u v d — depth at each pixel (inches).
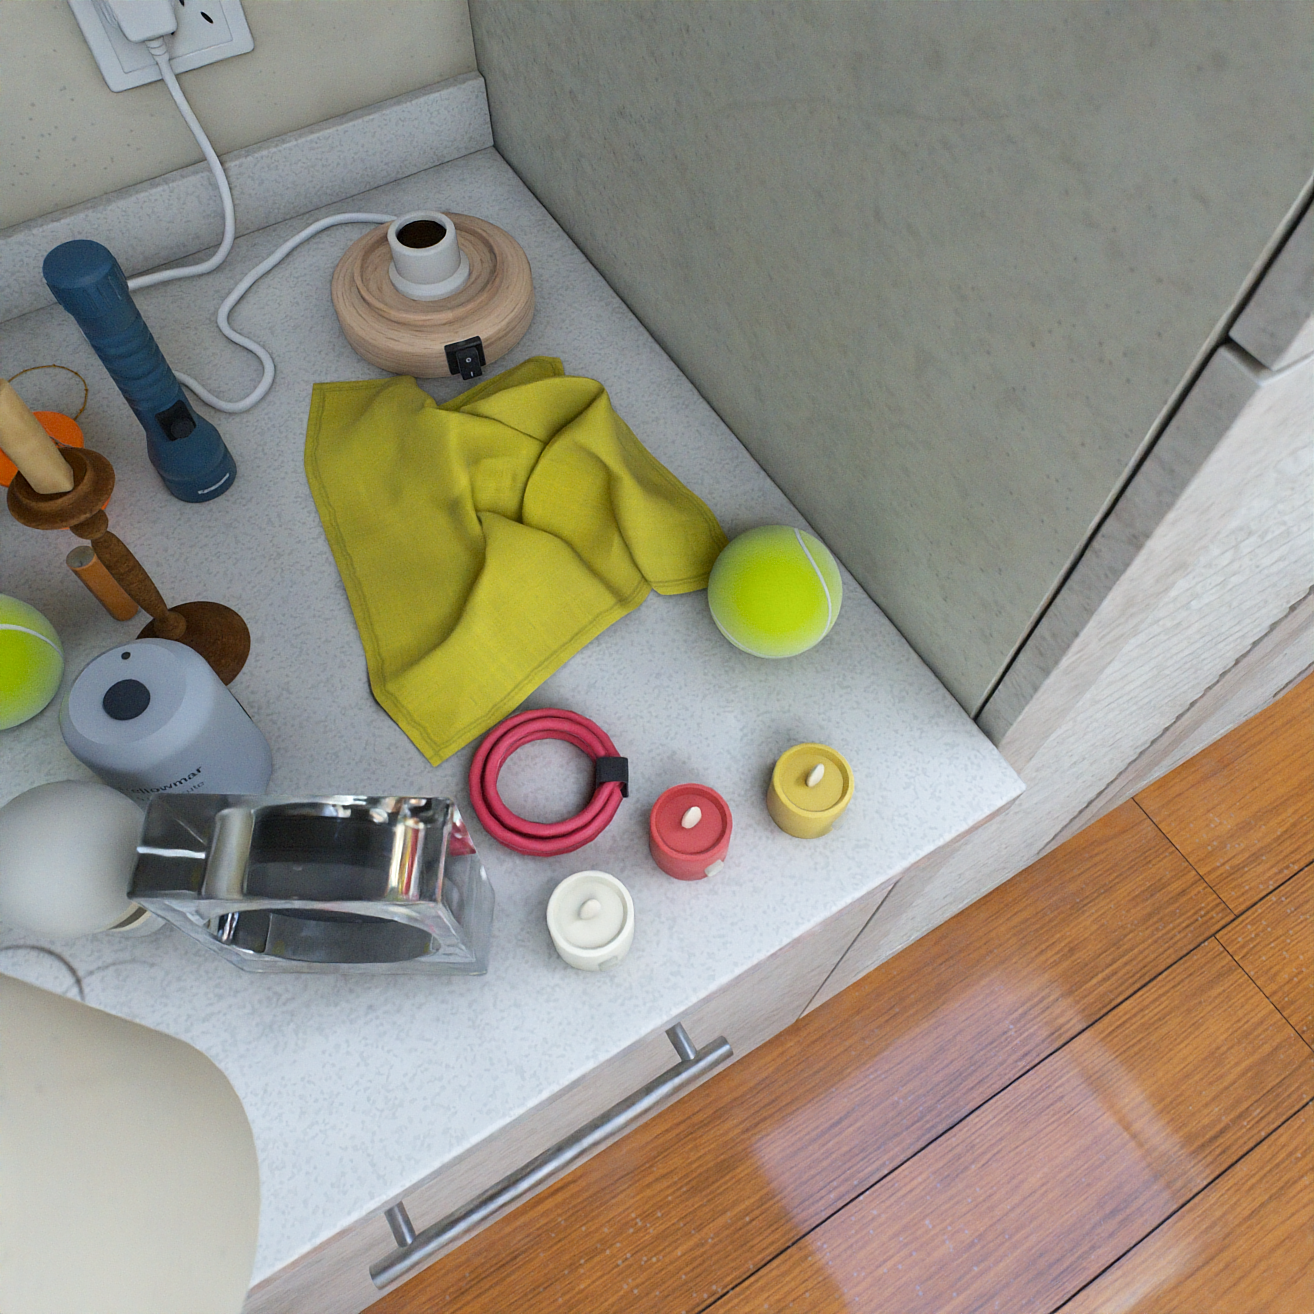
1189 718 36.86
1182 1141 47.86
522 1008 17.71
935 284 15.53
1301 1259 45.66
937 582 19.38
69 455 16.29
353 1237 24.53
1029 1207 46.47
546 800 19.51
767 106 17.09
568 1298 44.54
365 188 27.56
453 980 17.91
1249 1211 46.53
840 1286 44.90
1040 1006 50.64
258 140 25.55
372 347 23.90
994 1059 49.44
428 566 21.93
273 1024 17.52
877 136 15.12
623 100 21.22
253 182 25.80
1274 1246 45.89
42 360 24.62
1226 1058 49.63
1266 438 13.41
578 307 25.74
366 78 25.80
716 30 17.33
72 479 16.03
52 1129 6.63
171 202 25.10
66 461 16.30
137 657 16.92
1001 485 16.39
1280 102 9.97
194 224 25.82
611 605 21.07
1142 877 53.83
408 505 22.34
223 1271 7.80
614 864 18.94
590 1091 27.29
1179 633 22.91
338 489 22.81
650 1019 17.65
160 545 22.14
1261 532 19.19
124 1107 7.36
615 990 17.87
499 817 18.67
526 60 24.39
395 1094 17.03
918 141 14.44
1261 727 58.09
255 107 24.91
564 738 19.85
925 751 20.11
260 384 24.06
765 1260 45.32
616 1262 45.20
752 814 19.44
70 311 18.21
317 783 19.60
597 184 24.18
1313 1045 49.98
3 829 14.74
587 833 18.49
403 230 23.87
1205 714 39.02
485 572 20.37
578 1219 45.97
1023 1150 47.58
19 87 21.99
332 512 22.57
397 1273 19.32
